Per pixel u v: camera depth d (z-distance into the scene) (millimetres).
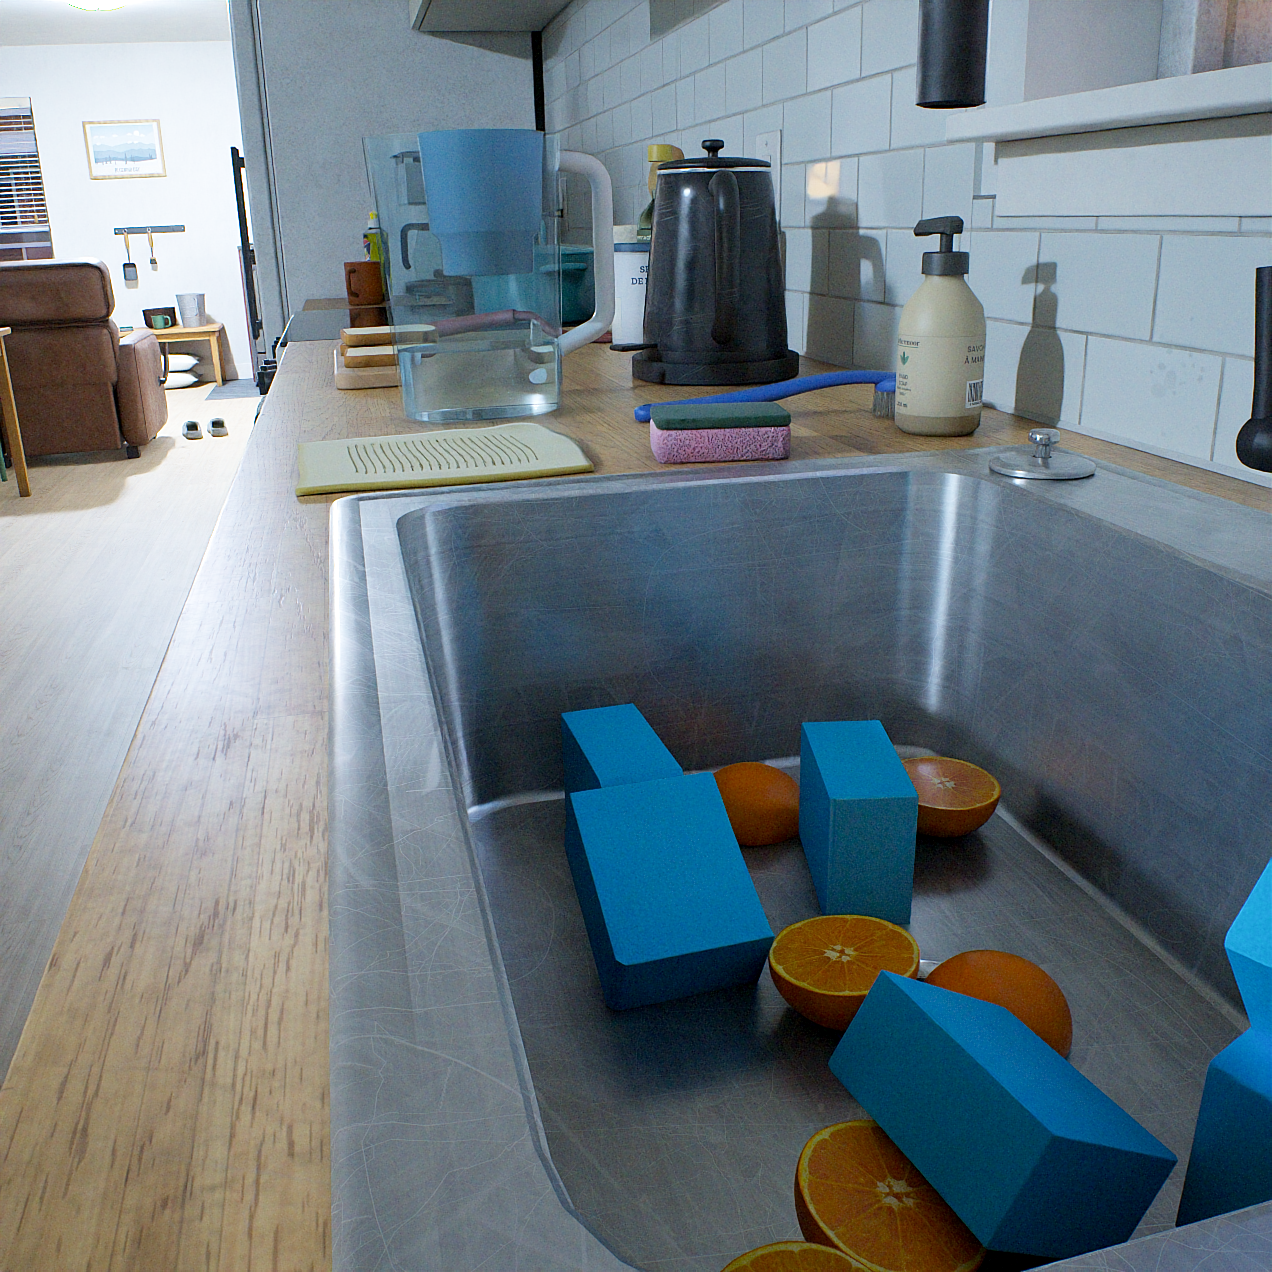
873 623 800
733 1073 517
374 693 419
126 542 4285
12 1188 205
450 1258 188
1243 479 725
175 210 8479
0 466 5423
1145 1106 488
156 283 8605
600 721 697
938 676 800
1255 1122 390
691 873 566
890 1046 439
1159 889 594
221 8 6996
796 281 1420
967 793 697
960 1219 405
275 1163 211
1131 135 789
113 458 5930
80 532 4453
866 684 812
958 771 725
